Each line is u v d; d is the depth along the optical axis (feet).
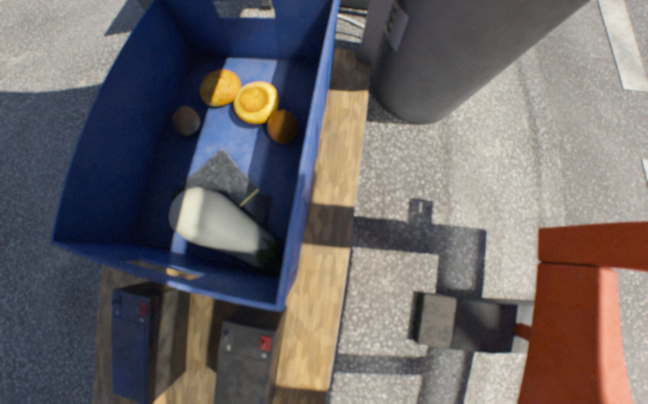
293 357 0.971
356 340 1.345
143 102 0.926
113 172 0.835
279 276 0.934
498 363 1.302
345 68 1.244
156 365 0.724
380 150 1.570
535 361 0.933
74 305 1.337
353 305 1.385
